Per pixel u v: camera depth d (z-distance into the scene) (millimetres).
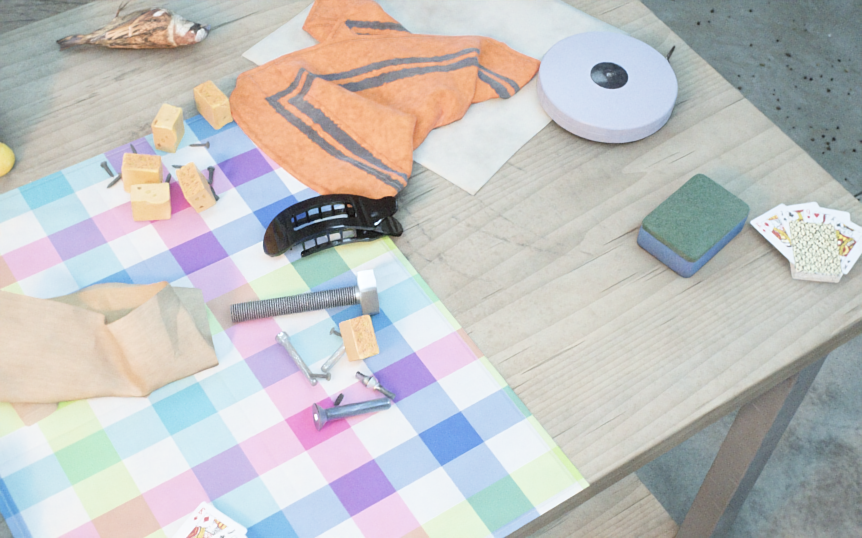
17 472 1027
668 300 1175
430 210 1224
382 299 1154
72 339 1075
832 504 2031
